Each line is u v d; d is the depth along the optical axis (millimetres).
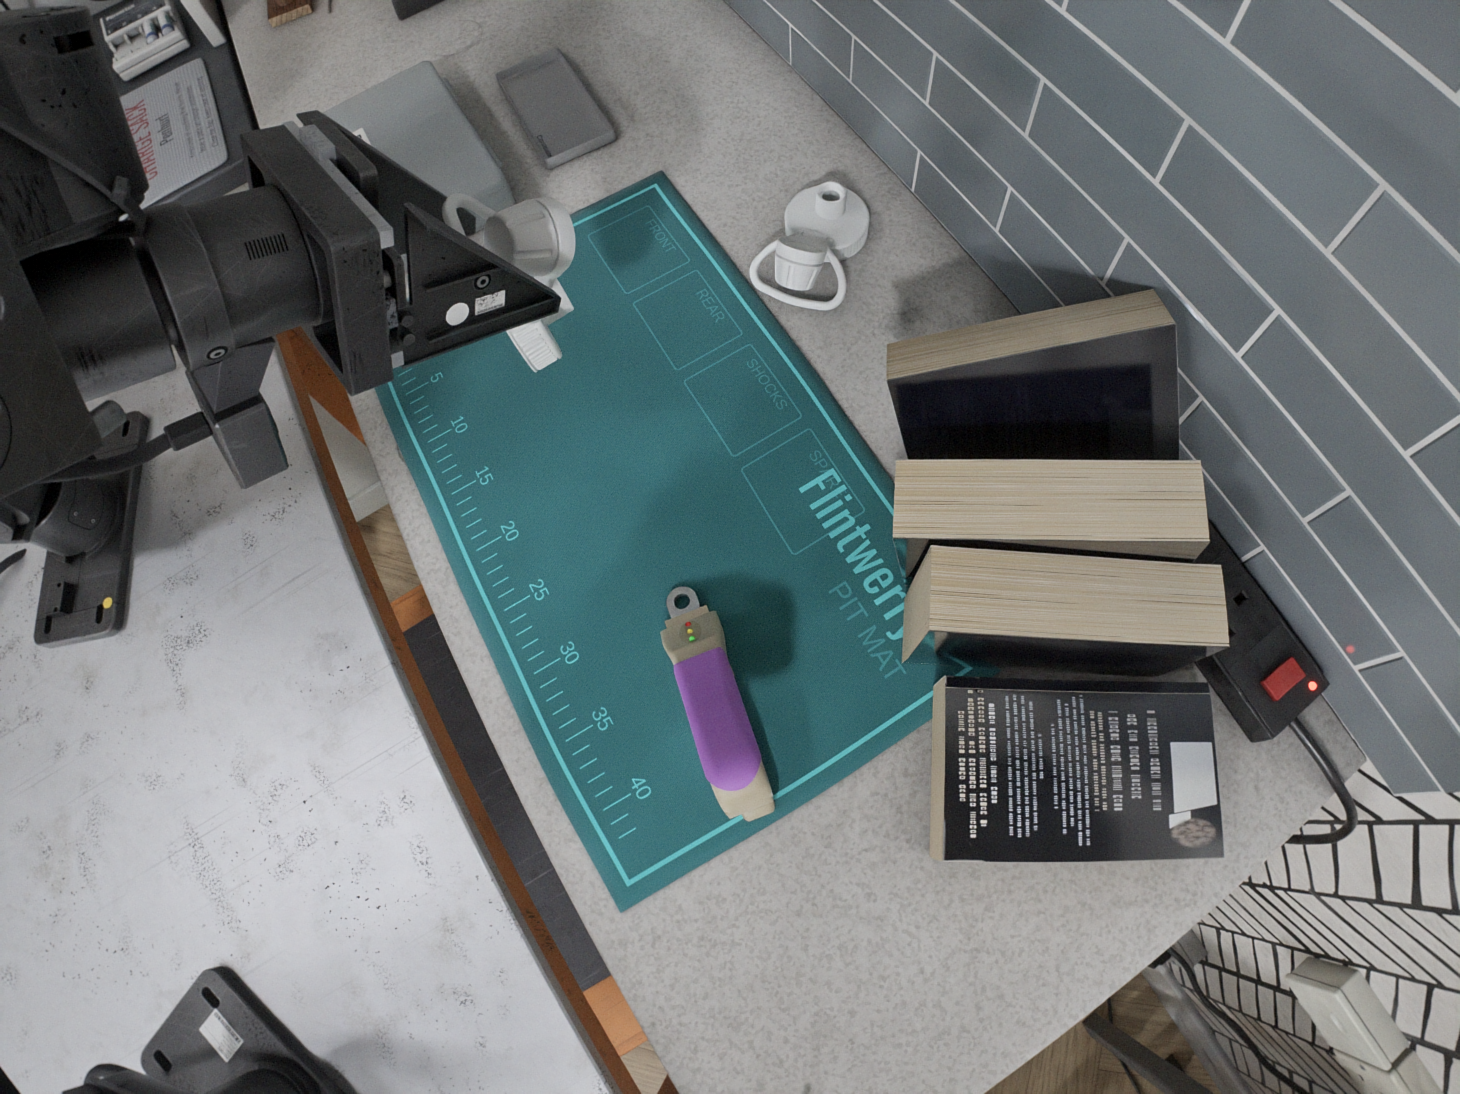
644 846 462
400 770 463
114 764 460
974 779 433
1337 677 468
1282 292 372
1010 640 414
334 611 504
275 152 271
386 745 469
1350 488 391
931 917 446
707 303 615
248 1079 361
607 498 552
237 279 247
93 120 194
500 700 500
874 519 544
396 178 334
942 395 467
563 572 531
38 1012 397
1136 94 390
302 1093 374
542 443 569
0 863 432
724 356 595
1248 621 483
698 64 731
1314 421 394
